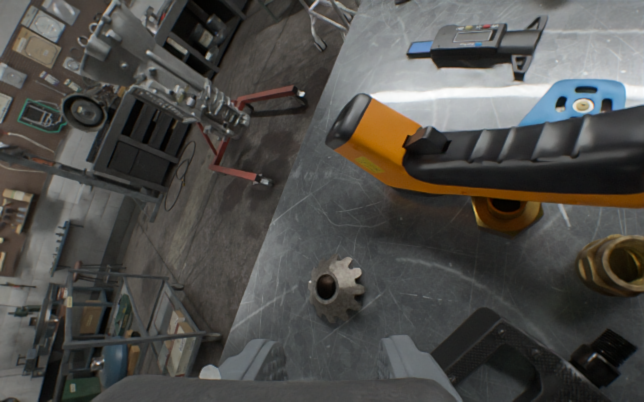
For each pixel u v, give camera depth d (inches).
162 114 116.10
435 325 6.05
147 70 45.20
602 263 3.65
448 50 7.45
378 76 9.63
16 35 87.62
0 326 105.97
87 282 136.28
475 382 5.18
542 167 3.28
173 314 66.87
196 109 53.92
